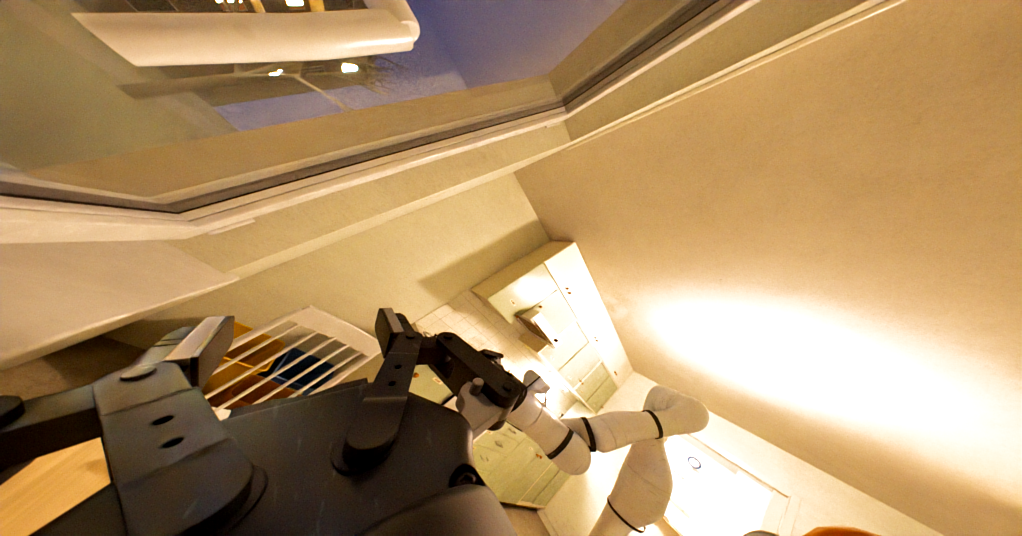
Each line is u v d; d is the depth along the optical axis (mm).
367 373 1252
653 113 889
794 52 589
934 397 967
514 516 2041
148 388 57
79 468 258
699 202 1019
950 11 445
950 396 925
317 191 472
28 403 51
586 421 444
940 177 582
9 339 199
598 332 2518
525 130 734
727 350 1507
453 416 71
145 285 334
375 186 602
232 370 931
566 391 3096
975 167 542
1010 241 583
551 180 1556
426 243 1546
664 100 746
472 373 94
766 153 761
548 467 2218
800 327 1137
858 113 593
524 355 2410
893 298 818
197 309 1045
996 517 1190
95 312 261
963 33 451
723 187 915
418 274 1570
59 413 50
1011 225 566
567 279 1974
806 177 740
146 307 309
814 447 1805
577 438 390
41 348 503
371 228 1345
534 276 1741
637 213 1285
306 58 105
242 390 899
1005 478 1017
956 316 746
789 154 728
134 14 76
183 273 406
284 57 100
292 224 531
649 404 531
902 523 1647
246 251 501
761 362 1329
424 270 1586
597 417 455
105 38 74
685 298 1533
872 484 1664
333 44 104
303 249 787
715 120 785
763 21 447
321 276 1270
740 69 651
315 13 98
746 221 950
